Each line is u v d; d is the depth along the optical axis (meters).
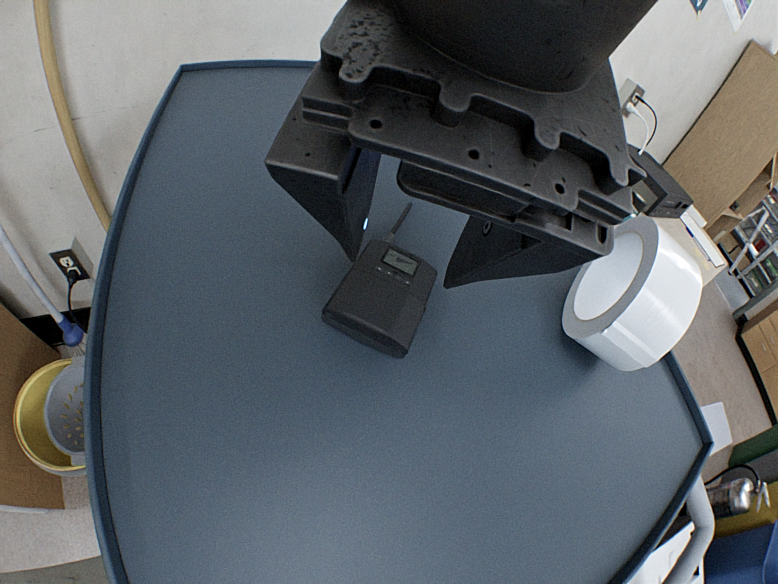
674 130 0.954
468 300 0.218
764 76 0.515
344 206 0.087
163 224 0.183
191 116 0.265
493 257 0.100
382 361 0.174
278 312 0.173
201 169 0.223
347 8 0.055
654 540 0.126
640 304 0.149
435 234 0.248
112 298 0.143
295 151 0.071
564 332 0.226
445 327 0.199
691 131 0.960
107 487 0.090
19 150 0.279
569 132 0.055
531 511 0.140
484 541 0.126
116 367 0.124
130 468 0.101
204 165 0.227
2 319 0.406
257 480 0.120
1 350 0.384
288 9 0.361
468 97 0.053
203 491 0.109
